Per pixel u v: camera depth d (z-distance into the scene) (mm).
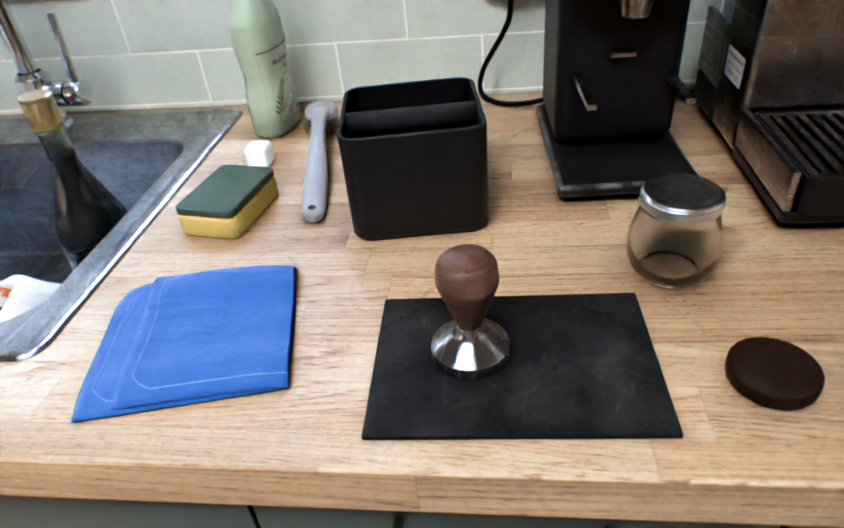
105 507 507
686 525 447
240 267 544
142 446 409
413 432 396
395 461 384
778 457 364
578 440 385
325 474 383
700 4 780
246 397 437
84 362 481
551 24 644
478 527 473
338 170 714
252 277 524
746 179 624
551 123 676
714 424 387
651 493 364
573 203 614
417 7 813
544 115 739
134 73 904
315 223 623
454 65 853
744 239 542
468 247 409
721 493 358
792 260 513
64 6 856
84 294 549
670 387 414
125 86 917
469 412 405
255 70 752
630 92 627
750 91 606
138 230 632
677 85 567
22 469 412
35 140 857
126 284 562
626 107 637
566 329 462
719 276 504
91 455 406
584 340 451
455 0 804
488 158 708
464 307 403
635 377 418
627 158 634
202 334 482
